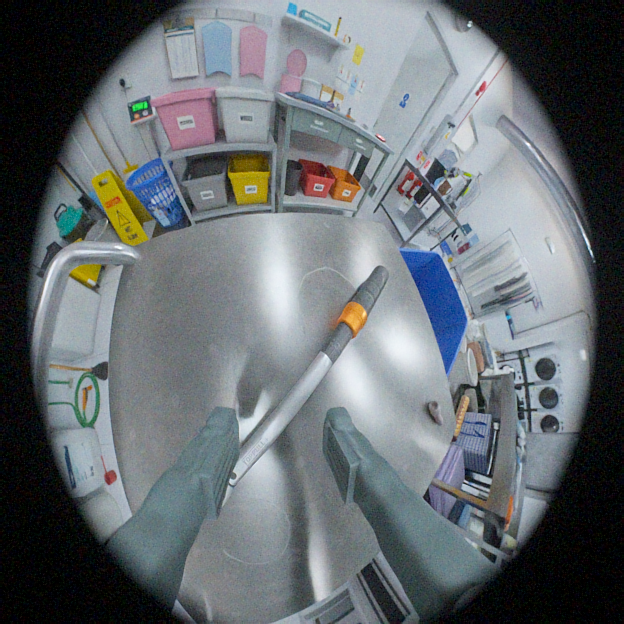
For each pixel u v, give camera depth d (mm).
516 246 1291
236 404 92
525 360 1114
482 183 1634
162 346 82
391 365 151
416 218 1598
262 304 126
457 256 2888
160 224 721
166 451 58
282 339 122
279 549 55
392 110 1118
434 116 766
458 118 688
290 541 60
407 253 457
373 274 153
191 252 116
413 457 118
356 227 220
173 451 60
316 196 1242
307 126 604
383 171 1725
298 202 1140
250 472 77
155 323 84
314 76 491
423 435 133
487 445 514
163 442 59
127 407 53
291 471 86
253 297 125
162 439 60
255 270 135
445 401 166
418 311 206
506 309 1633
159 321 87
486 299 2264
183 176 621
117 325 65
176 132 364
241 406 93
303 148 1075
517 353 1402
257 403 98
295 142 1000
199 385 86
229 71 345
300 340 127
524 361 1223
